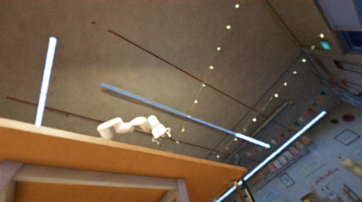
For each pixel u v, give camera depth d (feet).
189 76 11.906
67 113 10.795
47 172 1.383
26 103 10.011
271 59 12.947
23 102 9.928
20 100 9.534
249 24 10.693
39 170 1.362
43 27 8.000
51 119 11.101
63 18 7.992
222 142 18.304
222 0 9.384
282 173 22.696
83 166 1.546
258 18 10.606
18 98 9.711
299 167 21.162
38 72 9.147
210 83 12.803
